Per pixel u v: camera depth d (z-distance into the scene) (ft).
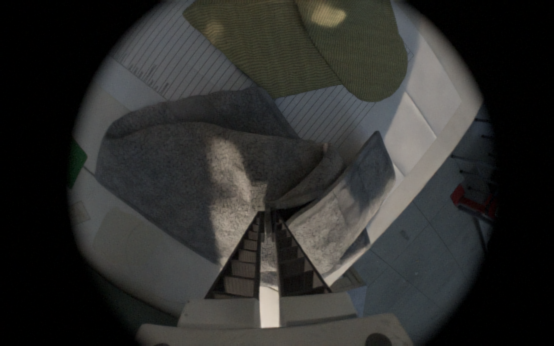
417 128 0.712
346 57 0.574
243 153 0.497
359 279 1.866
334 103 0.633
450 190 4.259
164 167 0.529
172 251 0.690
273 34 0.523
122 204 0.609
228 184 0.560
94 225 0.609
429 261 4.869
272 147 0.513
